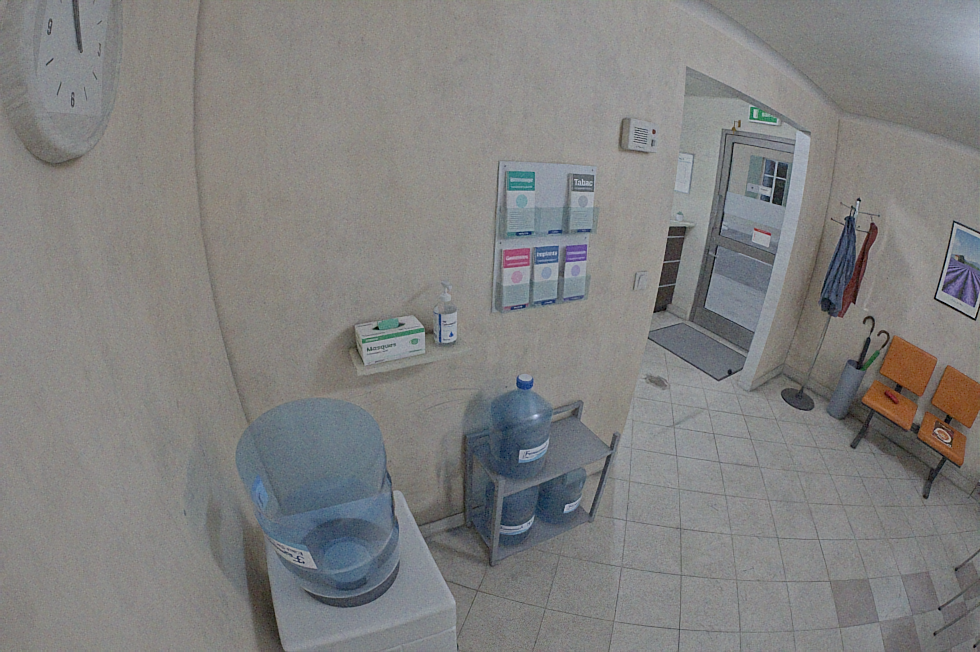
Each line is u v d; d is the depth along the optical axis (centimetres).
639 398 290.9
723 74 150.8
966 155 132.7
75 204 26.3
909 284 203.6
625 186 149.4
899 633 85.2
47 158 19.2
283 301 108.2
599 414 199.8
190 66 66.9
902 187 193.7
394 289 123.4
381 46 91.6
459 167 117.1
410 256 121.6
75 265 26.8
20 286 17.0
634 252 165.7
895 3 55.5
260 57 78.4
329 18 81.9
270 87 83.3
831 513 172.3
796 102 188.4
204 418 69.3
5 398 13.7
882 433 230.9
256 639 51.2
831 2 79.5
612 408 203.3
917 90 108.0
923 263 189.4
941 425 166.4
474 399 156.4
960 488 152.0
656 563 162.3
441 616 61.2
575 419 185.2
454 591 150.3
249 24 72.8
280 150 91.7
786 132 278.0
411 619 57.8
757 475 211.1
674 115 146.8
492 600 147.1
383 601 59.9
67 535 16.8
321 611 55.9
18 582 8.6
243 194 91.5
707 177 369.7
